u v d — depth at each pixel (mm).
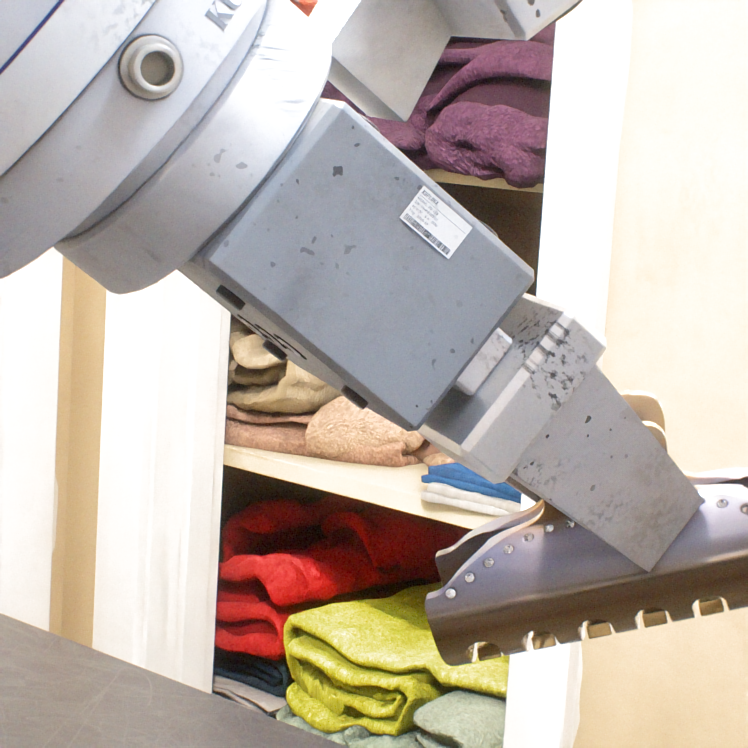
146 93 319
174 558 1867
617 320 1450
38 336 1854
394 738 1754
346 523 2030
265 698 1936
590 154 1438
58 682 1197
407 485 1768
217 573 1914
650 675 1451
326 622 1873
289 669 1934
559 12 346
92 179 324
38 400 1865
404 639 1854
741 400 1380
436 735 1716
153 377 1820
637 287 1436
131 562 1844
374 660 1781
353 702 1796
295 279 346
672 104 1404
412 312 355
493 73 1577
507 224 2079
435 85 1671
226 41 324
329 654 1834
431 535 2050
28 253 336
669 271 1415
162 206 343
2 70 311
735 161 1370
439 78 1666
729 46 1368
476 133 1562
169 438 1840
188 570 1868
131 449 1832
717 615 1406
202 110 340
